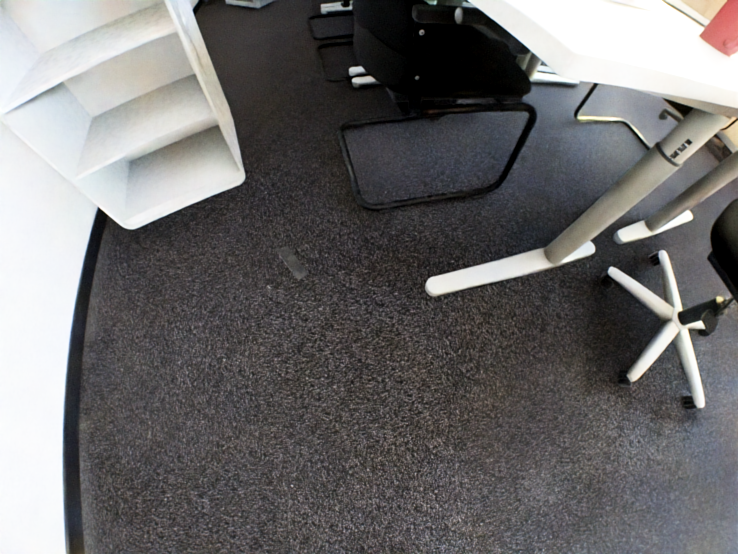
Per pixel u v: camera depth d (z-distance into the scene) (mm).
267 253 884
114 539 489
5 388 429
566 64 176
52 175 668
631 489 572
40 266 605
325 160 1056
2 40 380
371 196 985
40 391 524
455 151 1099
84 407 640
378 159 1063
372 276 860
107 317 769
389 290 842
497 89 590
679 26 316
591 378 727
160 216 920
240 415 679
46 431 504
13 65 417
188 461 613
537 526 553
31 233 582
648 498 553
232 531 543
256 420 676
